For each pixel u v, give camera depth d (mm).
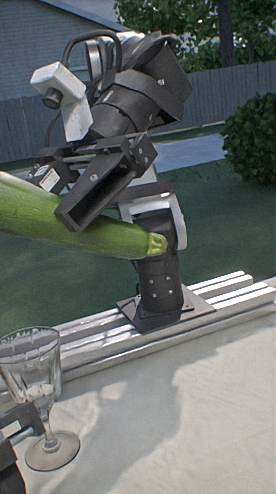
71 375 673
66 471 510
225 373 637
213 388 610
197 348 708
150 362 691
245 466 480
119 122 441
